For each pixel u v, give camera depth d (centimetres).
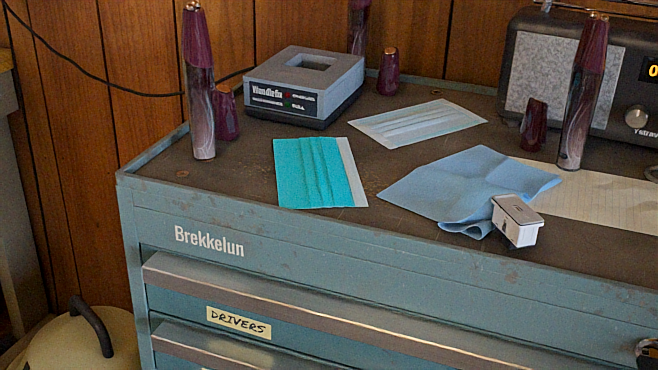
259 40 118.2
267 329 80.3
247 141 88.2
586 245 69.5
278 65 95.4
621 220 73.8
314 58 99.8
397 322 70.9
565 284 63.9
